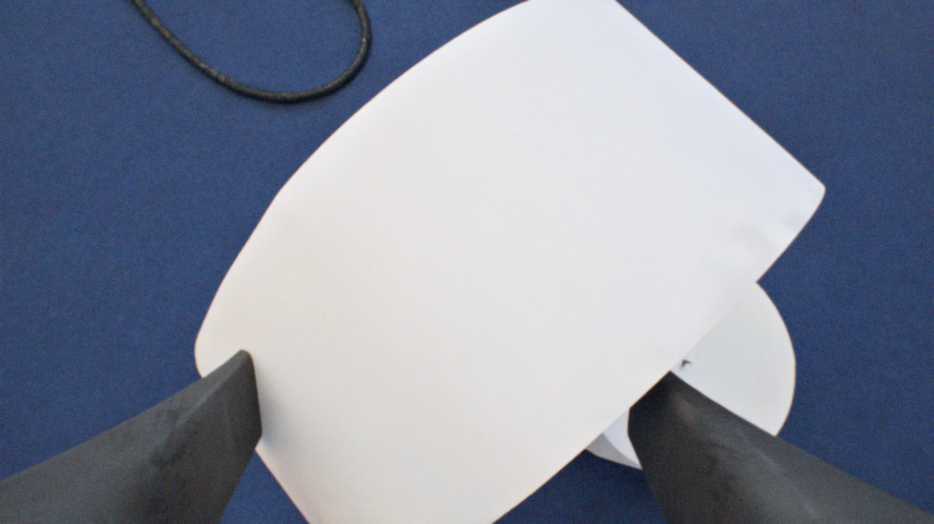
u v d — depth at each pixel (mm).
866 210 467
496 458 84
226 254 405
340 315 93
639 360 81
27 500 61
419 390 88
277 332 100
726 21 499
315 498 107
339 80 439
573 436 81
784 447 76
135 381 378
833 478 69
